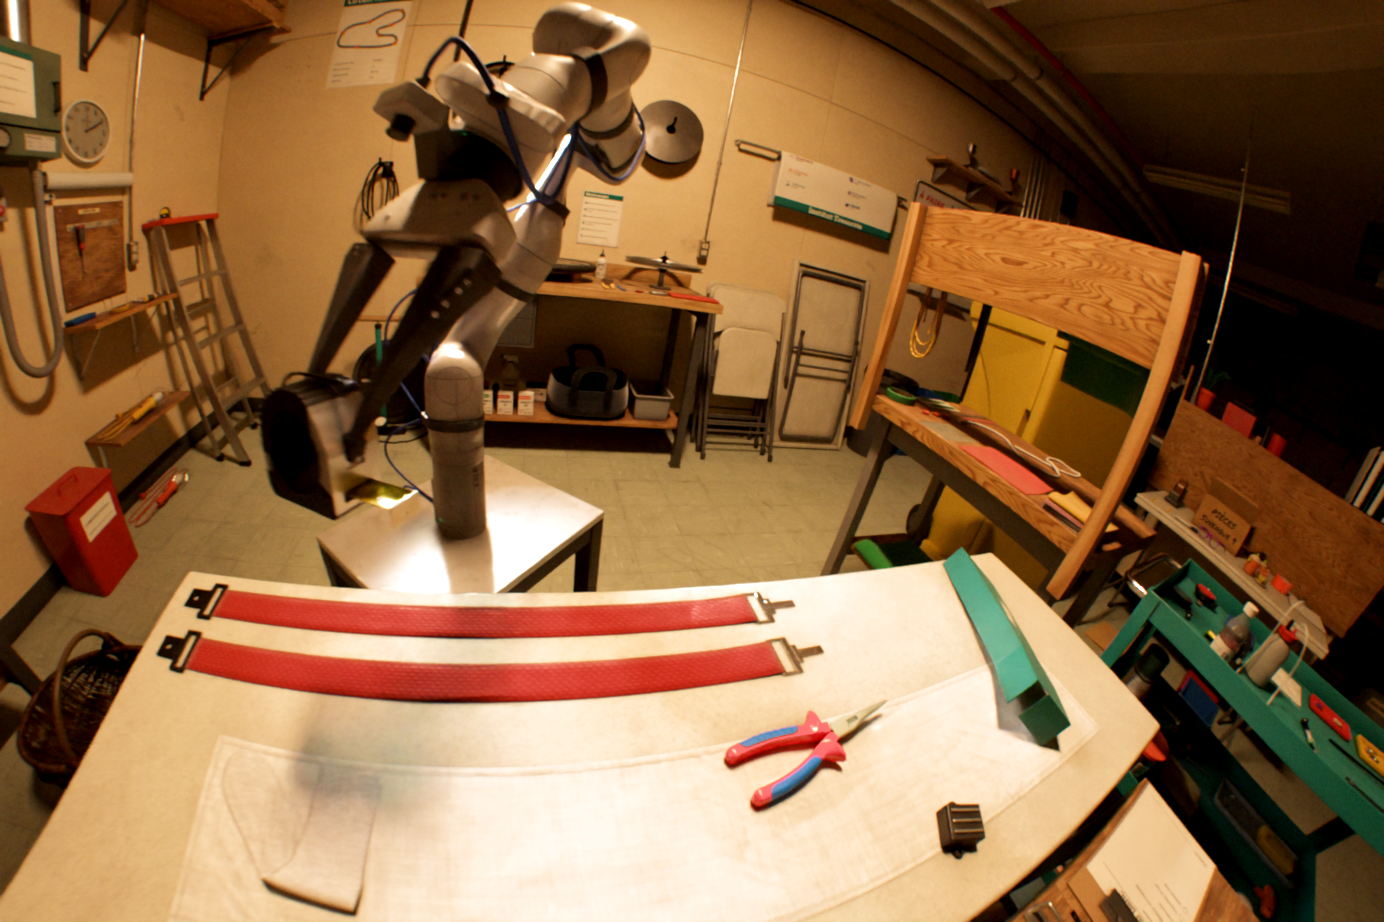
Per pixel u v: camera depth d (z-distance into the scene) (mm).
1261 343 3141
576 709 408
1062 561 714
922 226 1110
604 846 290
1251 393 3937
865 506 1500
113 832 109
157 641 282
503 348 2499
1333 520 664
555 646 473
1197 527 1247
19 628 439
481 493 757
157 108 795
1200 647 426
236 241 1687
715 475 2520
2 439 436
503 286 608
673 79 2005
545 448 2453
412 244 254
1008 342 1655
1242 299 3130
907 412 1241
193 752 215
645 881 268
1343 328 1534
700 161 2272
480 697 393
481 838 272
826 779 371
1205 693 1051
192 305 1541
